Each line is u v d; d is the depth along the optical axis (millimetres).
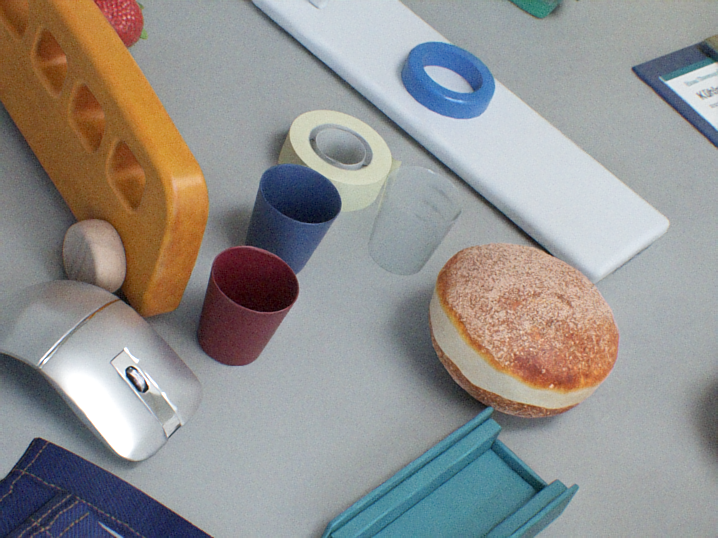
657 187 1012
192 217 761
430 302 839
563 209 944
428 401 829
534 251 846
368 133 924
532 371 801
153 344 766
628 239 945
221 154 903
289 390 804
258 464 767
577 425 852
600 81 1069
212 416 778
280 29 995
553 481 798
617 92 1066
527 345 802
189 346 802
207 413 778
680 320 935
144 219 772
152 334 770
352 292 864
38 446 730
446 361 821
